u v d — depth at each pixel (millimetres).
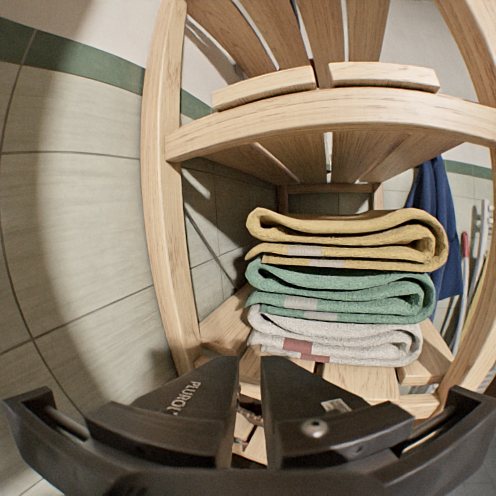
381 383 131
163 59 138
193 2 138
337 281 176
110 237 161
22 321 80
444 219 359
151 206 182
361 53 239
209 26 209
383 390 121
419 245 138
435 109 60
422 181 425
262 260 197
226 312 316
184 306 211
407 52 290
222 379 72
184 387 63
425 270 123
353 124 96
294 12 176
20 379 64
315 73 382
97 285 148
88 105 112
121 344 168
